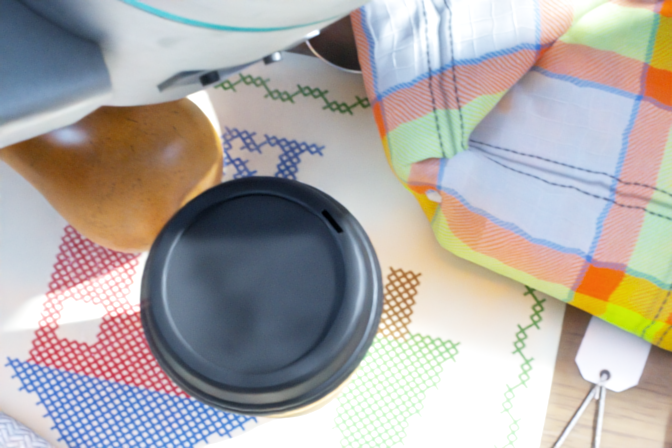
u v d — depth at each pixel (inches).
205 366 11.88
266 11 6.79
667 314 15.16
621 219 15.04
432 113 14.85
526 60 14.85
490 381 15.91
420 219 16.44
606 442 15.67
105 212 14.70
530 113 15.37
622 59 15.30
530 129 15.40
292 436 15.89
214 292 12.10
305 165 16.70
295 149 16.76
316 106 16.88
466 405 15.86
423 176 15.11
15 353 16.34
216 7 6.74
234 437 15.93
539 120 15.36
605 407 15.77
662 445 15.62
